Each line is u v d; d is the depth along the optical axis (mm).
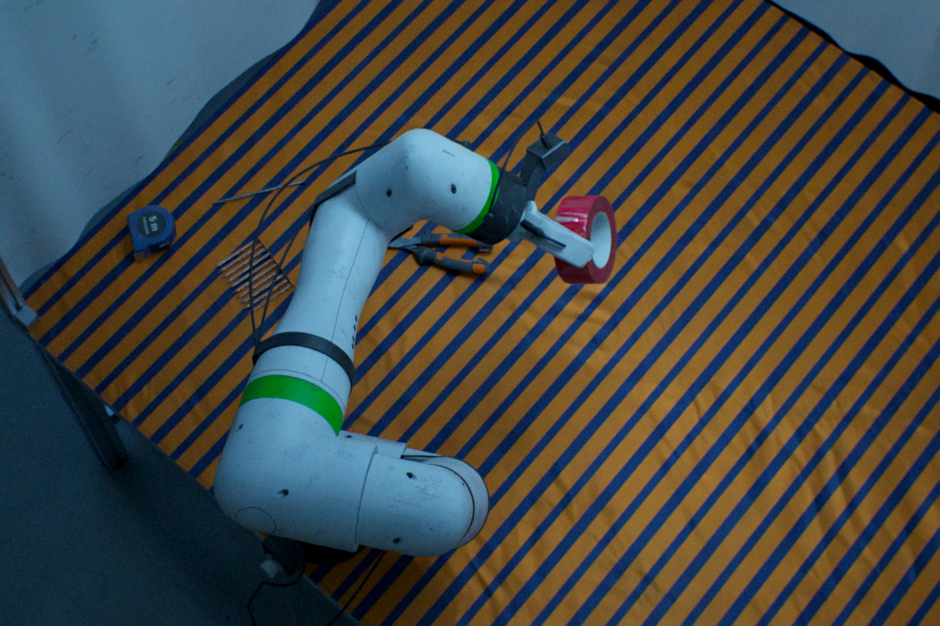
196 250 2555
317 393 1802
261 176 2613
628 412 2427
